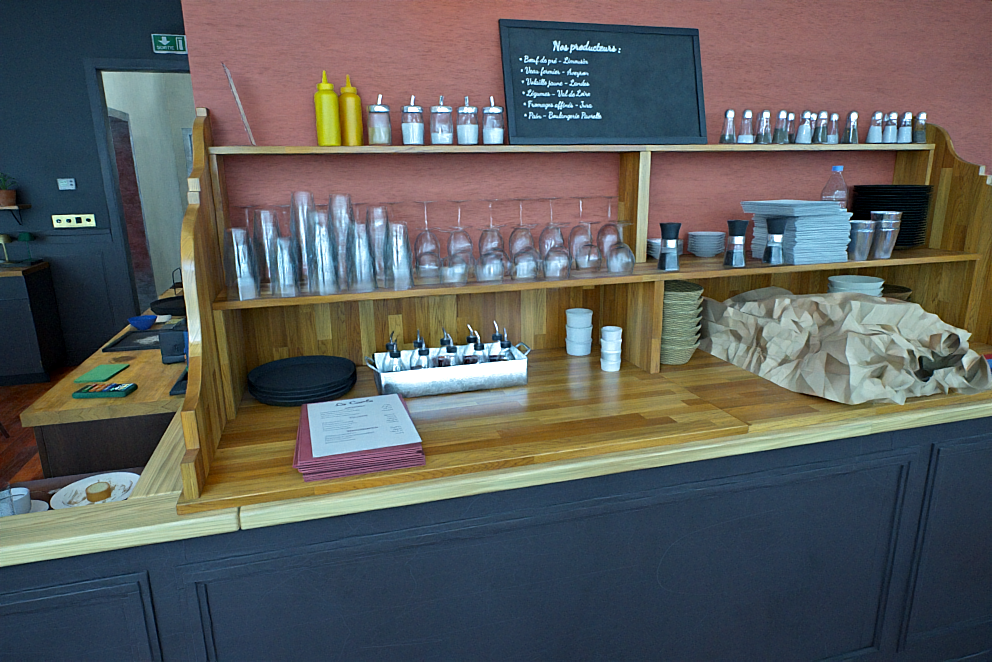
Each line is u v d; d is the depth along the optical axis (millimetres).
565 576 1377
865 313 1556
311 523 1186
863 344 1447
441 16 1739
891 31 2137
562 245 1999
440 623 1318
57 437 1846
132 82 6396
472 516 1277
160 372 2172
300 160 1729
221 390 1450
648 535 1413
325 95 1588
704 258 2005
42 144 4949
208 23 1593
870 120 2200
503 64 1770
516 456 1279
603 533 1377
